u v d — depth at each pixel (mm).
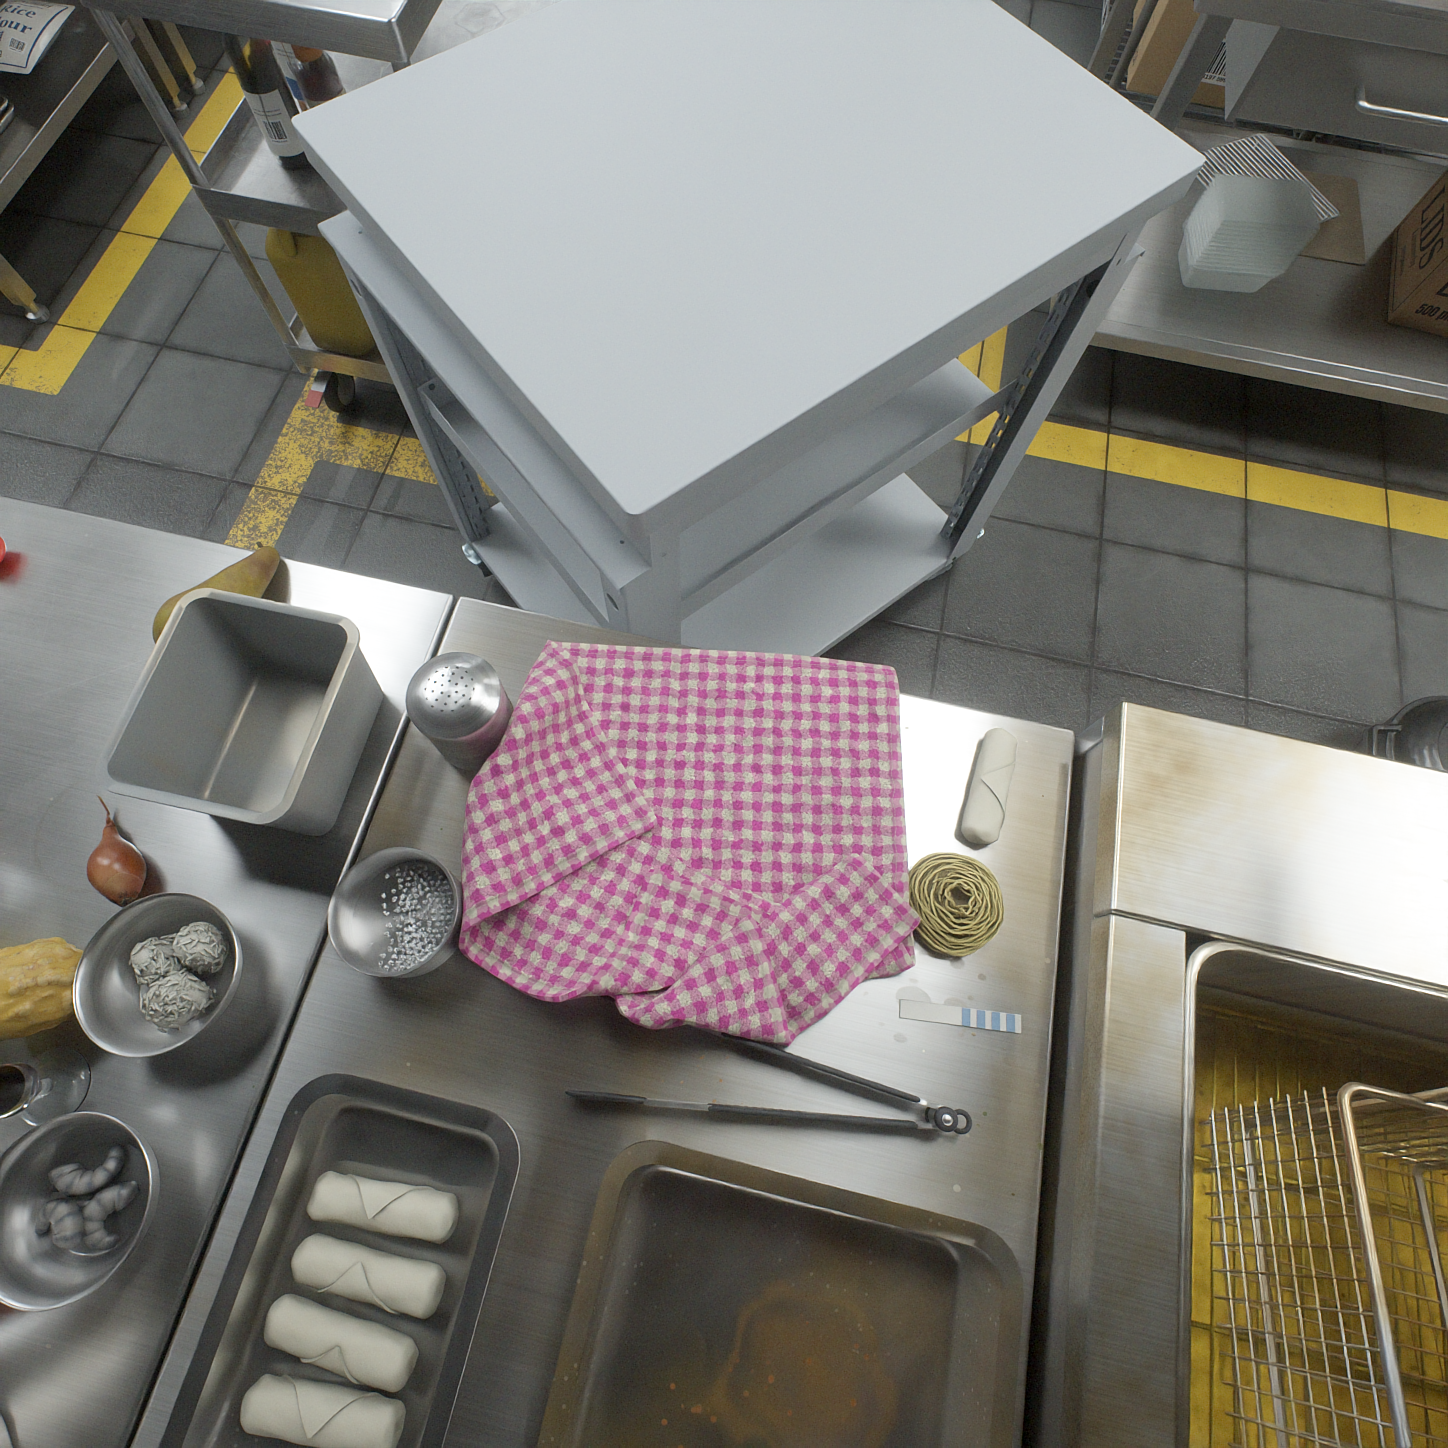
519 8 1505
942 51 912
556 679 659
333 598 716
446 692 589
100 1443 507
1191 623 1641
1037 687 1584
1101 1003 550
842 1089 587
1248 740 614
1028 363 1132
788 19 926
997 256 804
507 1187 526
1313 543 1715
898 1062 595
